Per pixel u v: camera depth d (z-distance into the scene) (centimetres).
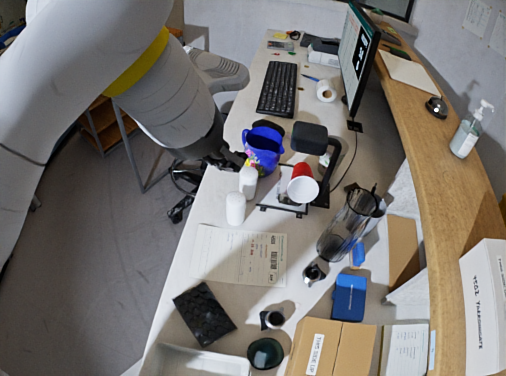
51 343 106.3
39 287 127.5
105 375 102.8
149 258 152.8
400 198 69.2
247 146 71.3
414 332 49.3
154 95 18.1
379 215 64.9
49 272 135.8
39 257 140.8
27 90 8.0
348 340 44.0
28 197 10.4
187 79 19.9
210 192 74.5
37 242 147.4
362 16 73.3
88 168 193.3
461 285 34.4
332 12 144.5
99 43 9.7
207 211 70.6
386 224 70.5
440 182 49.6
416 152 55.0
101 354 110.6
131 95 17.4
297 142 59.2
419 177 50.4
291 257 63.8
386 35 104.8
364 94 114.5
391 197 69.7
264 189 76.2
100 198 176.6
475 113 47.3
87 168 193.3
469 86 149.5
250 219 69.9
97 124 188.9
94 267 144.1
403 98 70.5
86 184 183.3
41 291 126.2
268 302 56.5
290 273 61.1
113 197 178.1
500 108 146.6
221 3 153.2
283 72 115.6
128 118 223.7
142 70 16.1
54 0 6.9
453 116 69.3
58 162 195.5
